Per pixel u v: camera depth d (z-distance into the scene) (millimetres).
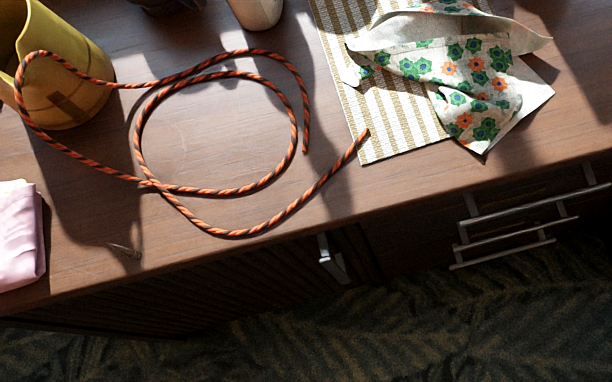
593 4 787
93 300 847
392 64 738
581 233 1483
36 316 849
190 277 871
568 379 1390
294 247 868
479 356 1407
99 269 696
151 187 723
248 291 1077
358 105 747
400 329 1427
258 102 753
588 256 1471
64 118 724
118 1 797
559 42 772
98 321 981
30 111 699
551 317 1431
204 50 775
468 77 738
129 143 740
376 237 945
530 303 1441
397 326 1429
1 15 691
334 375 1399
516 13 785
